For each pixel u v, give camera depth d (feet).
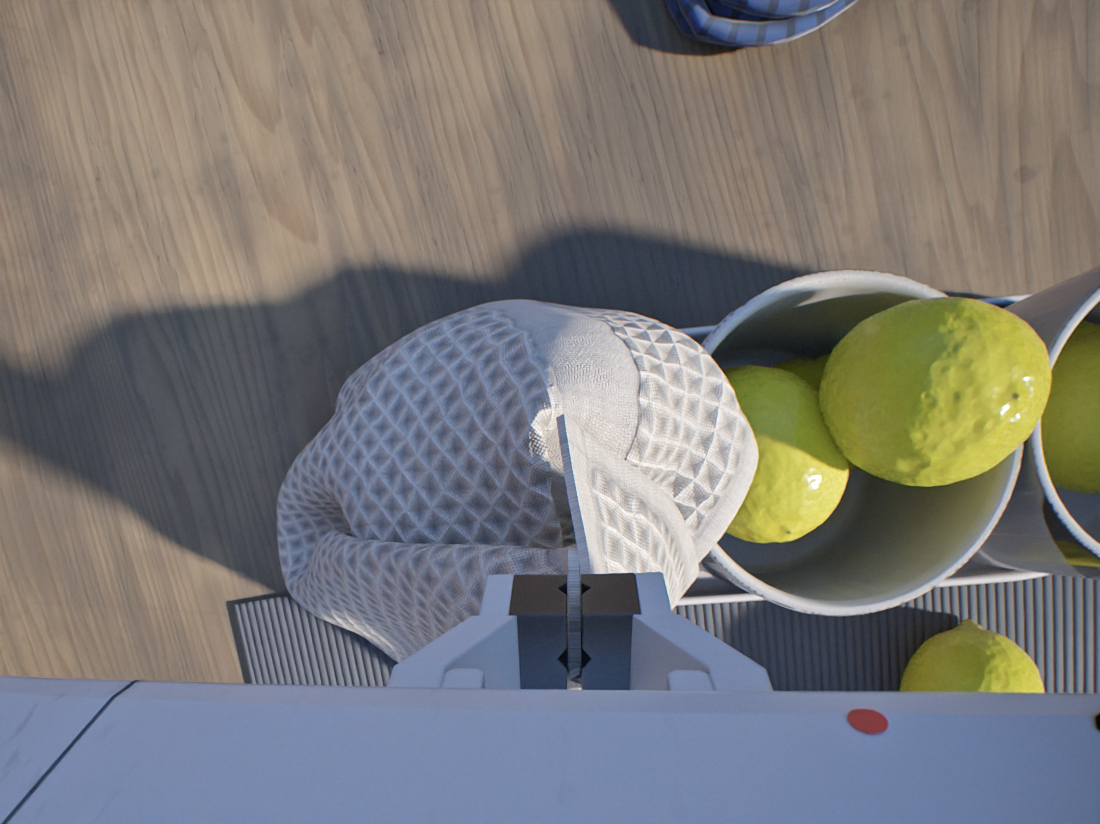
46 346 1.407
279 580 1.383
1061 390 0.826
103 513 1.450
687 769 0.234
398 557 0.702
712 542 0.777
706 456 0.721
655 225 1.087
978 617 1.066
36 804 0.272
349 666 1.368
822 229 1.022
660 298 1.110
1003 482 0.694
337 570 0.858
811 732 0.236
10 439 1.473
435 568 0.643
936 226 0.979
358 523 0.879
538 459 0.662
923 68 0.942
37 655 1.567
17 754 0.301
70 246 1.348
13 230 1.372
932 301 0.622
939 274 0.992
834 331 0.874
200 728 0.297
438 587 0.640
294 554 1.176
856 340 0.671
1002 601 1.051
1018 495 0.723
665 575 0.612
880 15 0.941
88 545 1.475
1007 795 0.197
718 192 1.051
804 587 0.901
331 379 1.277
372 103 1.153
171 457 1.387
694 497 0.750
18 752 0.303
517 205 1.134
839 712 0.242
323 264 1.236
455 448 0.755
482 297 1.182
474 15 1.080
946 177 0.963
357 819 0.241
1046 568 0.803
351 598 0.905
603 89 1.058
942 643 0.997
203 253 1.285
